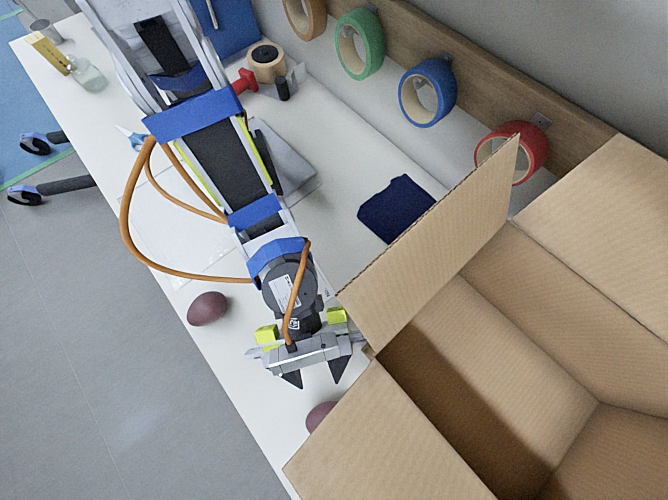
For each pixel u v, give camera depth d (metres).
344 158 0.641
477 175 0.241
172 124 0.236
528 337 0.484
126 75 0.208
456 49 0.373
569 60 0.307
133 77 0.209
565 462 0.410
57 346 1.250
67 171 1.614
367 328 0.245
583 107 0.324
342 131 0.671
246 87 0.696
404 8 0.396
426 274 0.268
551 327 0.414
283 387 0.464
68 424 1.135
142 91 0.214
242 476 1.061
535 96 0.334
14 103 1.822
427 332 0.489
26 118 1.771
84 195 1.550
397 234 0.555
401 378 0.462
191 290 0.529
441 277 0.294
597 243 0.282
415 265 0.247
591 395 0.449
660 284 0.261
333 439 0.215
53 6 1.426
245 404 0.455
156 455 1.090
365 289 0.215
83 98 0.726
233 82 0.679
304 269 0.280
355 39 0.542
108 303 1.319
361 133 0.668
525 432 0.431
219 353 0.485
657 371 0.315
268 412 0.450
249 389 0.463
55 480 1.066
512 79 0.342
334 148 0.652
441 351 0.477
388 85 0.552
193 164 0.268
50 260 1.406
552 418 0.438
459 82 0.400
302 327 0.363
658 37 0.249
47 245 1.438
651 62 0.261
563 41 0.301
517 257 0.368
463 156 0.517
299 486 0.189
